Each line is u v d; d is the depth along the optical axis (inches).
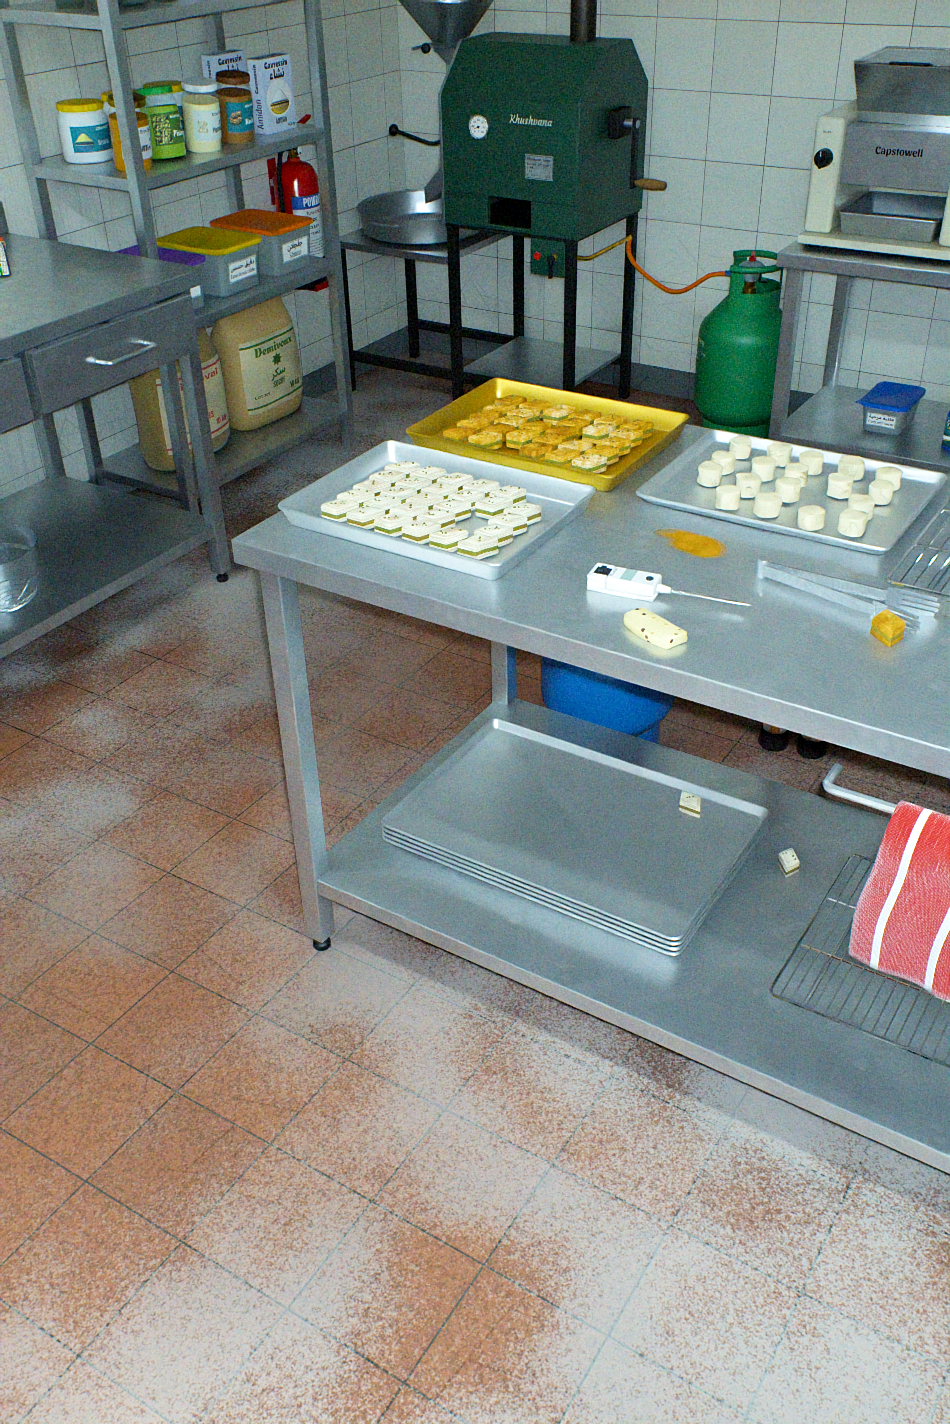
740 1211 77.52
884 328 167.16
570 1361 70.31
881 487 78.61
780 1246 75.60
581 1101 84.36
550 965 84.60
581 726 107.03
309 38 147.51
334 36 173.44
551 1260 75.17
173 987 93.65
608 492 81.88
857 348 170.22
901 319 165.51
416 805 96.63
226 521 157.29
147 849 106.50
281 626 80.58
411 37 183.24
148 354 122.92
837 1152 80.77
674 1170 79.93
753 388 167.01
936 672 63.67
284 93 149.93
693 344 182.24
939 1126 73.64
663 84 167.55
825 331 171.40
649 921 85.78
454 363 180.23
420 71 184.94
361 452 173.86
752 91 162.14
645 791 97.34
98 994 93.30
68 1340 72.11
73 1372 70.63
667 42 164.85
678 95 167.18
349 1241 76.50
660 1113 83.45
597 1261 75.06
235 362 159.36
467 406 93.01
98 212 148.95
